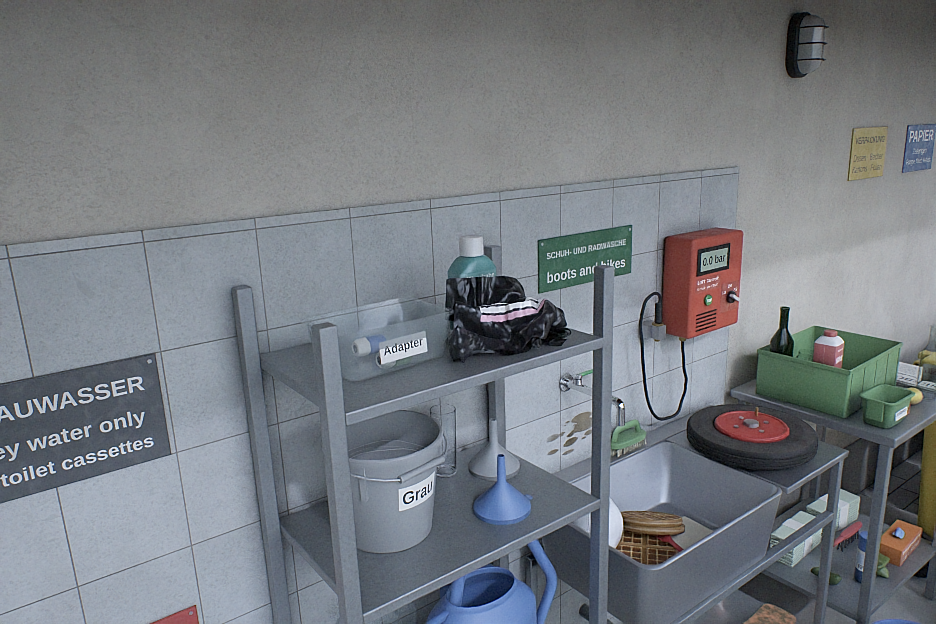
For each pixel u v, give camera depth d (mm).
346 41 1365
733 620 2272
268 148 1312
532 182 1726
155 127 1187
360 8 1370
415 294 1567
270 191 1330
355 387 1160
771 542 2504
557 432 1944
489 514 1402
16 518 1162
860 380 2170
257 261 1332
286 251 1363
